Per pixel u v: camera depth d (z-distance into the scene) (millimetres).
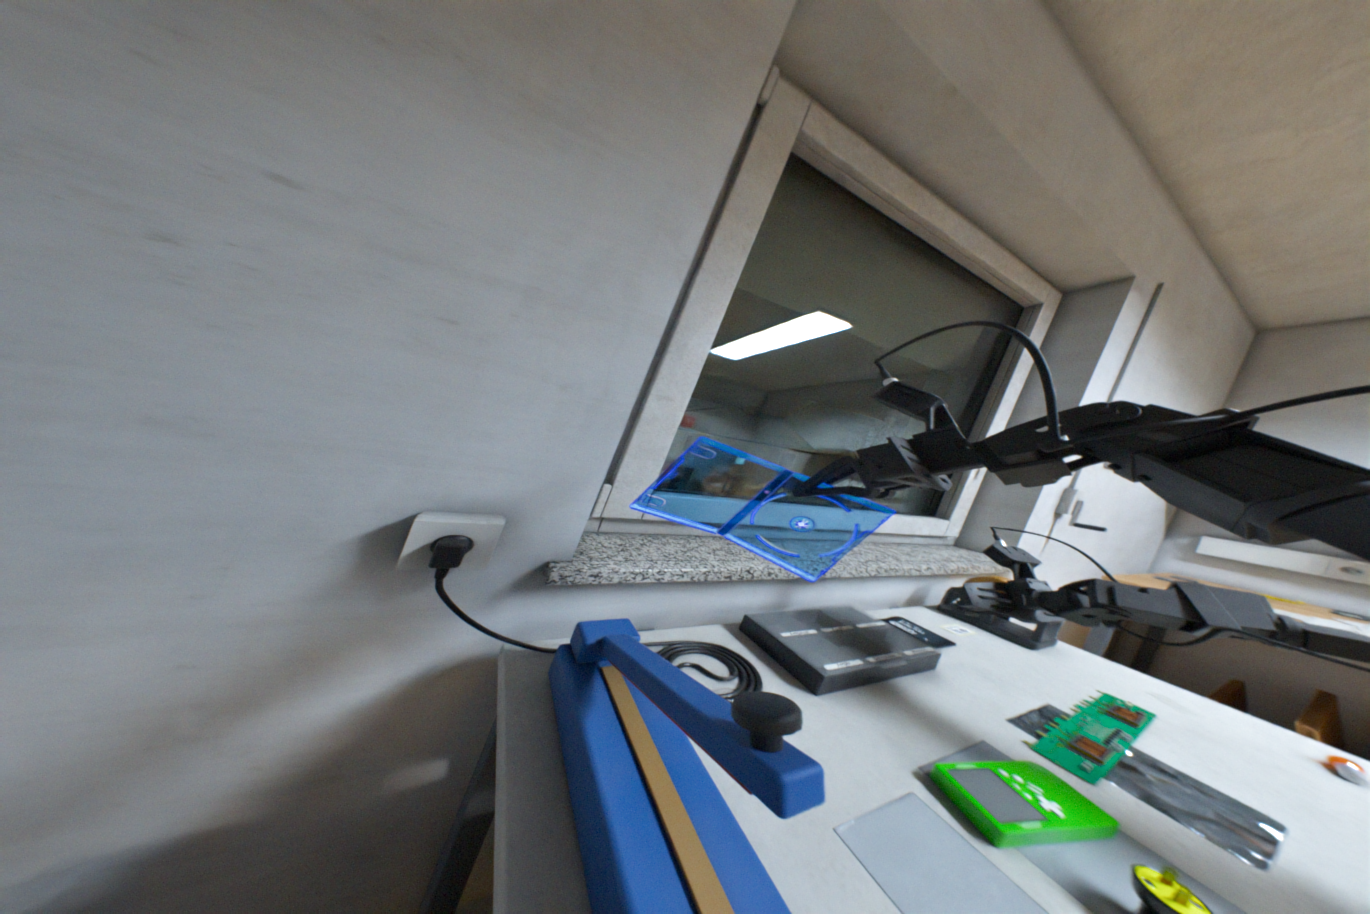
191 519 330
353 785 430
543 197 393
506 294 397
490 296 391
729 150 467
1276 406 152
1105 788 354
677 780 248
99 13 260
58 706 318
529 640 485
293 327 333
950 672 536
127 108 273
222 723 368
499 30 352
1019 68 656
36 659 308
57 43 256
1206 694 1396
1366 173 858
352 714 415
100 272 282
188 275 301
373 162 333
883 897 232
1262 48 668
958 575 922
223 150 296
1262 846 315
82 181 271
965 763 341
